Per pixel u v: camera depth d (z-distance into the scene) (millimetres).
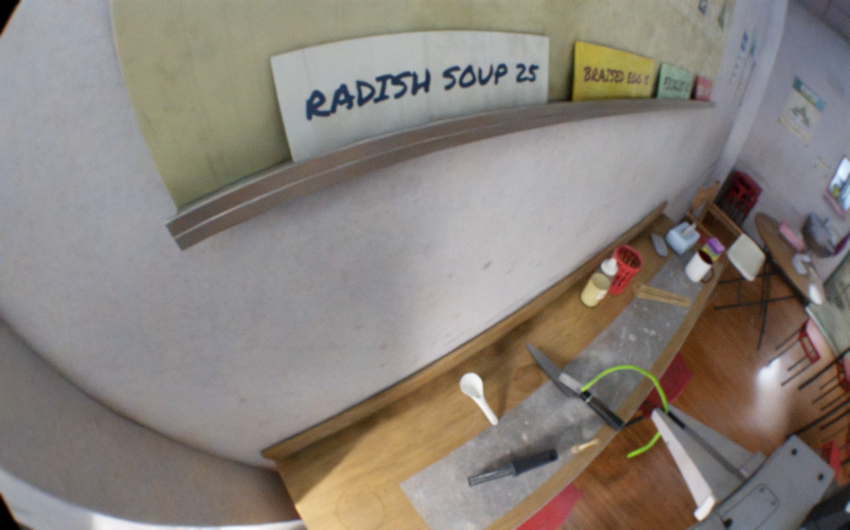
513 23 203
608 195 634
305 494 480
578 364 715
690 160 1053
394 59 173
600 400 648
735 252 1114
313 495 482
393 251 343
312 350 374
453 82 206
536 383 683
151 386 228
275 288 273
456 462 558
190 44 96
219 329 256
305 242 262
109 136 98
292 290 288
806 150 1337
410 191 298
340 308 353
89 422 140
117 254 143
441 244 387
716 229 2463
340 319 367
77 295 123
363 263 327
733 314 1734
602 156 491
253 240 226
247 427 401
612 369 273
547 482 525
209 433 348
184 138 129
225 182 166
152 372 221
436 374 677
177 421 286
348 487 505
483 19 188
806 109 1140
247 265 236
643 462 1126
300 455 537
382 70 173
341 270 313
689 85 473
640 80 346
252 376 332
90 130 84
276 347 327
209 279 217
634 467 1116
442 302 493
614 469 1124
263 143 167
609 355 730
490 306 630
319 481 505
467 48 195
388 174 268
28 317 77
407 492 509
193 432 322
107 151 102
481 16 185
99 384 169
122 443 182
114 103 89
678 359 1027
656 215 1122
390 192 284
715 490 104
